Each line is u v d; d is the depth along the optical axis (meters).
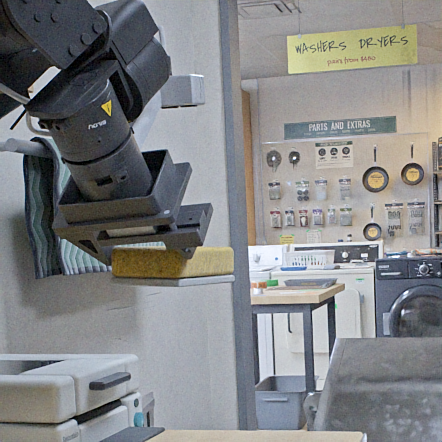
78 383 0.946
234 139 2.815
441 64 8.613
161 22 2.533
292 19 6.606
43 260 1.650
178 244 0.673
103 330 2.098
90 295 2.031
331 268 5.931
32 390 0.911
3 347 1.654
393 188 8.819
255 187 9.161
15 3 0.547
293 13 6.400
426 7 6.425
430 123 8.696
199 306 2.830
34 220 1.635
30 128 0.653
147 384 2.371
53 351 1.849
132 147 0.649
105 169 0.638
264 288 4.399
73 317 1.943
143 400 2.221
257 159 9.100
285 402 4.206
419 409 2.166
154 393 2.422
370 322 5.912
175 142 2.632
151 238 0.672
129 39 0.634
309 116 8.956
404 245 8.856
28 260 1.752
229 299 2.884
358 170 8.904
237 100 2.860
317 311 5.955
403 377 2.272
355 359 2.367
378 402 2.214
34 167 1.637
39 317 1.792
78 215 0.670
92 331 2.038
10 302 1.682
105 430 1.003
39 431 0.914
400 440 2.094
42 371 0.974
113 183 0.648
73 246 1.657
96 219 0.670
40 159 1.655
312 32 7.065
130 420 1.065
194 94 0.714
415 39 5.718
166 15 2.576
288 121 9.009
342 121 8.873
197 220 0.670
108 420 1.010
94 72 0.622
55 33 0.573
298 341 6.008
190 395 2.725
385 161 8.808
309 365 3.929
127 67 0.634
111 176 0.643
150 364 2.396
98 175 0.640
